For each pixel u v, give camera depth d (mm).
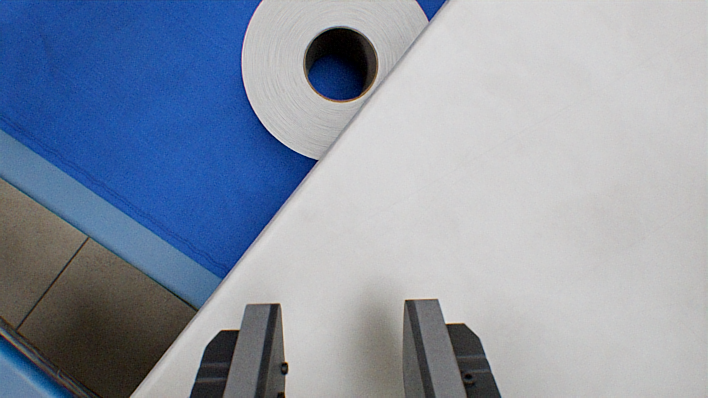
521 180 169
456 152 167
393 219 168
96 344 895
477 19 164
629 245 173
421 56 164
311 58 385
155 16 415
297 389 171
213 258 434
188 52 419
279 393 112
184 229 431
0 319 457
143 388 168
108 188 424
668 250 175
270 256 166
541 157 169
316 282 168
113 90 418
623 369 177
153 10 414
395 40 331
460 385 96
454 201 168
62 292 884
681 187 173
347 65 427
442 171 167
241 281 166
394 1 329
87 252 881
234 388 95
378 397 173
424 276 170
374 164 166
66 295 885
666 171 172
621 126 170
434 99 165
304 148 333
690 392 180
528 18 165
